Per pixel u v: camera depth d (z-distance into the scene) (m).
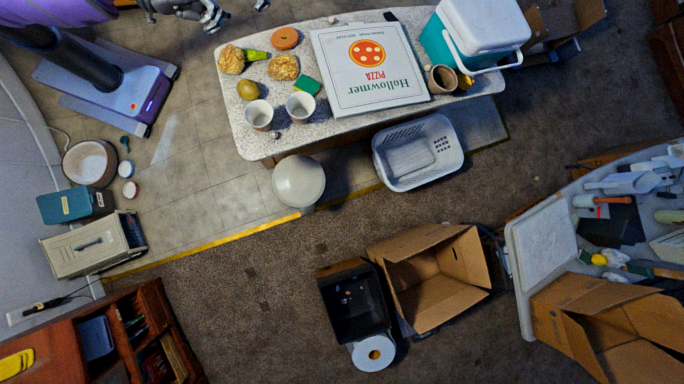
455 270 1.685
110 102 1.401
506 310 2.021
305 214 1.785
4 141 1.380
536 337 1.215
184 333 1.627
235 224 1.754
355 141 1.915
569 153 2.271
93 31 1.668
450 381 1.900
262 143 0.925
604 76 2.452
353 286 1.703
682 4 2.494
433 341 1.905
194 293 1.673
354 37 0.959
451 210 1.997
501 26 0.794
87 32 1.662
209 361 1.638
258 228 1.773
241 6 1.863
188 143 1.739
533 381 2.025
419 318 1.412
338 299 1.682
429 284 1.808
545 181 2.181
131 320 1.226
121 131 1.653
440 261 1.877
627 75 2.497
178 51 1.761
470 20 0.771
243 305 1.725
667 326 1.006
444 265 1.830
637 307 1.043
